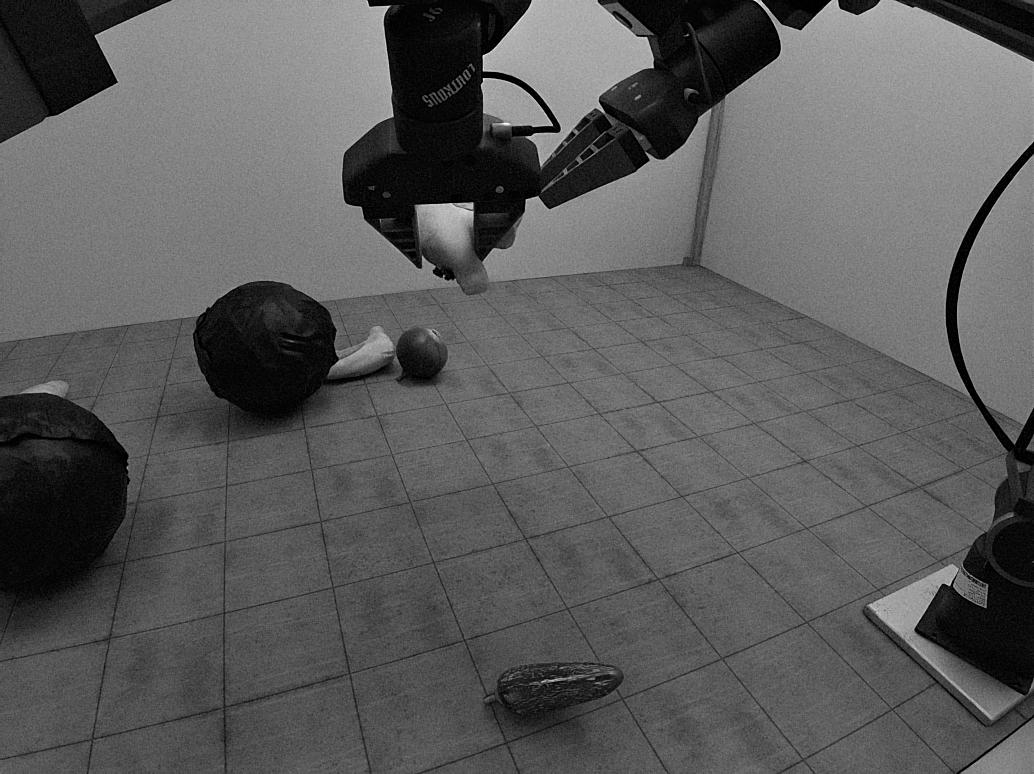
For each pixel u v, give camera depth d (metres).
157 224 0.992
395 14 0.321
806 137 1.098
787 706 0.434
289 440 0.736
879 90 0.939
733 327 1.107
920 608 0.502
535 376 0.908
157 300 1.048
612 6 0.430
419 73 0.328
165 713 0.411
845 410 0.841
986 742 0.399
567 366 0.941
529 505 0.641
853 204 1.030
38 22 0.134
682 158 1.328
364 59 1.000
